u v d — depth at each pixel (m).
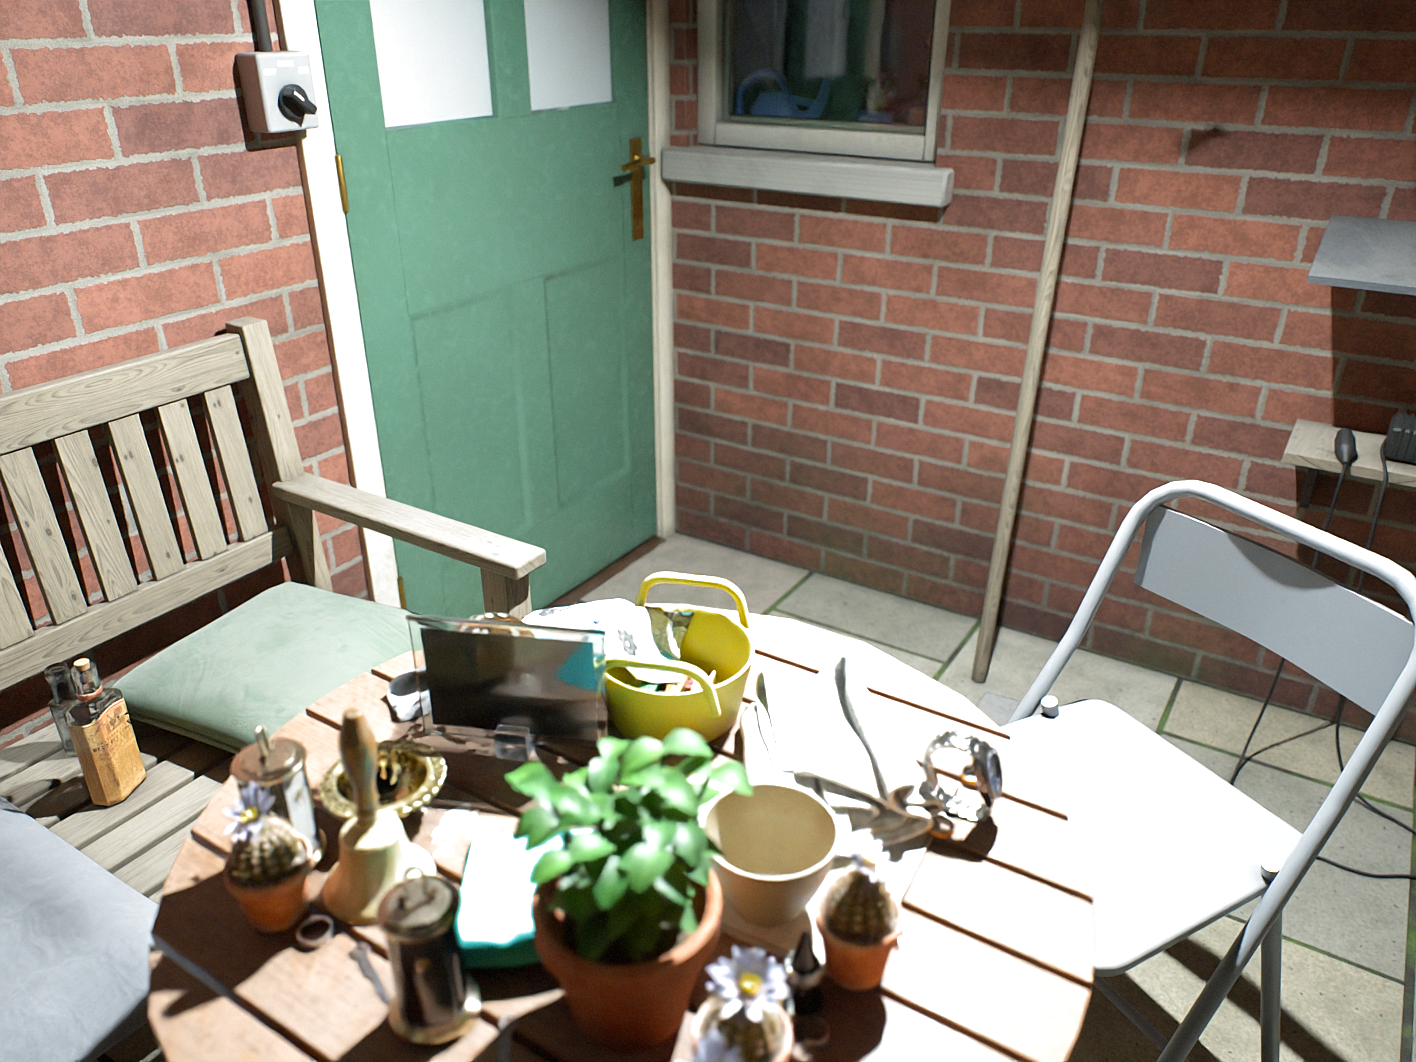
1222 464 2.106
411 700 1.003
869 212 2.304
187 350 1.554
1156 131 1.947
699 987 0.723
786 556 2.781
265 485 1.795
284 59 1.580
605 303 2.484
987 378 2.301
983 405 2.330
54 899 1.144
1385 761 2.064
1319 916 1.713
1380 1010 1.554
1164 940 1.096
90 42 1.397
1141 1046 1.500
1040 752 1.369
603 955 0.657
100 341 1.502
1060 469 2.290
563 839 0.680
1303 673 2.173
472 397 2.182
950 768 0.931
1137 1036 1.514
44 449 1.472
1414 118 1.739
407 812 0.830
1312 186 1.850
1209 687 2.287
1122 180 2.009
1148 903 1.139
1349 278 1.671
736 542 2.857
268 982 0.727
